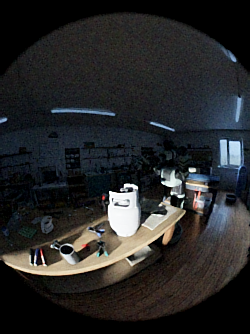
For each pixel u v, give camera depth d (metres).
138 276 0.660
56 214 0.718
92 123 2.810
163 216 0.722
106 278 0.508
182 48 0.298
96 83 1.021
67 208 0.864
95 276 0.514
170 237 0.778
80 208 0.895
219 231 0.979
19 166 1.746
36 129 1.988
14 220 0.381
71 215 0.748
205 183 1.455
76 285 0.327
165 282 0.488
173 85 1.025
